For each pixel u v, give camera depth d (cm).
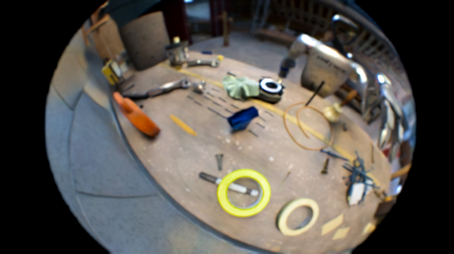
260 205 18.7
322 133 29.6
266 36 310.3
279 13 366.1
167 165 25.3
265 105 35.2
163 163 25.5
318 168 23.9
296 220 16.8
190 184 23.0
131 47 36.5
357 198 12.8
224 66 49.2
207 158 26.6
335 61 25.1
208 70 47.4
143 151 27.0
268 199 19.7
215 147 28.1
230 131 30.5
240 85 32.6
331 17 159.4
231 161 26.2
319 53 27.5
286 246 12.0
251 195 21.0
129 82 48.9
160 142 28.7
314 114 33.7
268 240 14.3
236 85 36.5
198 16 360.6
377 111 10.3
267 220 17.9
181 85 38.0
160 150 27.4
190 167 25.3
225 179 21.2
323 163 24.4
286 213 16.7
